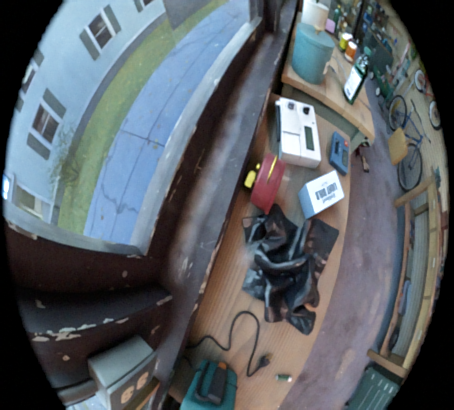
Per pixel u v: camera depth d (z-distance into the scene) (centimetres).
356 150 114.3
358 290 88.3
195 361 30.4
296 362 26.5
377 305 75.5
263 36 44.6
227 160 32.9
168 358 24.5
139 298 19.5
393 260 79.6
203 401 16.3
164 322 26.4
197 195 32.1
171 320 26.7
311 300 24.2
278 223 31.7
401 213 86.4
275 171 27.1
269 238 33.0
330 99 42.5
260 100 35.7
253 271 33.8
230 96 37.3
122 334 12.8
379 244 91.1
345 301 89.7
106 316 11.0
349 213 106.8
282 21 48.5
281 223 32.1
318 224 29.4
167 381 22.8
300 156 34.2
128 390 7.7
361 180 110.4
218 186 31.8
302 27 32.1
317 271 31.1
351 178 113.2
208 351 30.9
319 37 30.0
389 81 97.1
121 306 14.7
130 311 15.3
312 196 30.0
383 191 101.0
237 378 27.9
